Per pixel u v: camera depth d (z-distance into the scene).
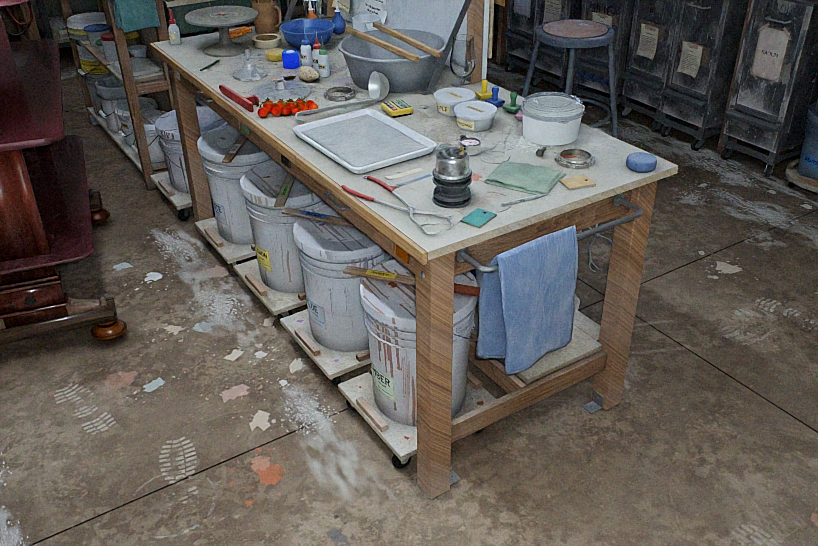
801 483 2.151
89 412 2.425
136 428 2.362
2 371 2.598
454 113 2.212
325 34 2.811
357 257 2.295
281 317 2.769
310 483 2.170
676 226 3.337
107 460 2.256
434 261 1.732
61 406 2.450
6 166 2.316
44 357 2.655
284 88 2.467
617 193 1.921
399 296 2.090
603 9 4.174
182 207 3.369
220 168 2.905
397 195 1.858
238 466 2.227
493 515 2.069
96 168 3.904
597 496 2.118
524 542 1.997
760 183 3.660
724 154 3.851
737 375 2.526
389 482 2.168
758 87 3.615
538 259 1.790
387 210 1.824
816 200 3.511
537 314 1.857
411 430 2.201
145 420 2.391
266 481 2.178
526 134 2.149
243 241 3.067
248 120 2.310
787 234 3.267
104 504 2.122
